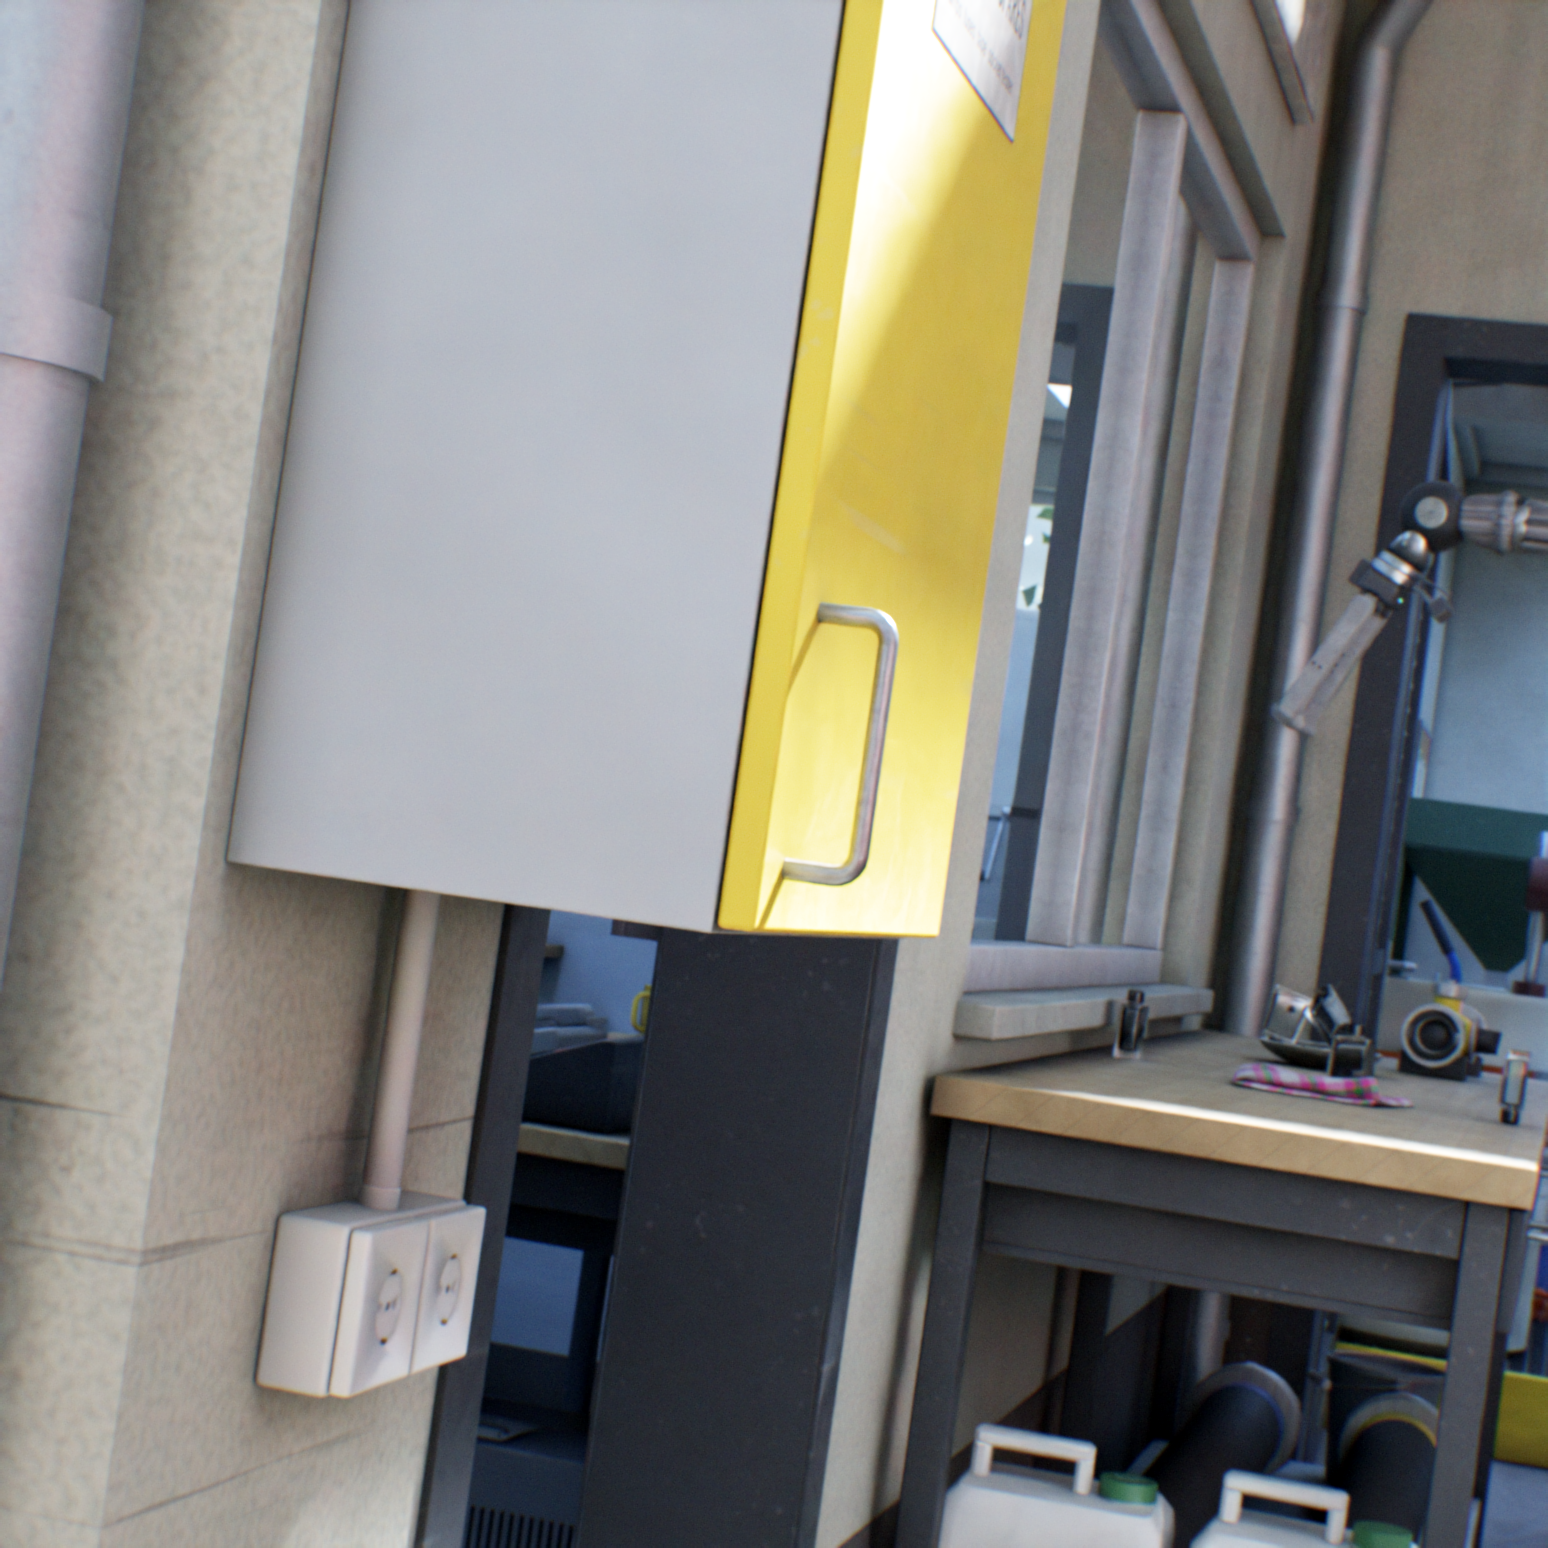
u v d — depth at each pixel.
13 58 1.367
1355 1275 3.053
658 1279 2.861
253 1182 1.542
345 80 1.471
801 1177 2.832
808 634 1.422
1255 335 5.130
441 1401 1.838
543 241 1.440
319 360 1.465
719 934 2.866
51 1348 1.437
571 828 1.418
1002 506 3.133
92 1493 1.427
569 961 5.788
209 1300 1.509
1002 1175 3.113
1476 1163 2.971
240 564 1.437
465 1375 1.869
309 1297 1.567
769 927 1.422
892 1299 3.109
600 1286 5.154
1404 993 6.820
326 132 1.468
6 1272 1.445
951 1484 3.560
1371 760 5.426
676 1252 2.858
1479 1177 2.970
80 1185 1.438
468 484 1.442
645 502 1.419
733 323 1.413
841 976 2.834
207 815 1.438
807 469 1.402
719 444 1.411
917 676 1.654
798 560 1.401
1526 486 11.060
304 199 1.454
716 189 1.419
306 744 1.455
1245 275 5.085
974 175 1.632
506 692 1.431
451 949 1.770
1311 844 5.450
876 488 1.512
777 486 1.410
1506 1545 5.704
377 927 1.658
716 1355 2.842
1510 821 9.165
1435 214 5.462
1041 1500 3.149
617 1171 3.435
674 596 1.413
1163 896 5.057
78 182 1.378
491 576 1.436
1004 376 1.774
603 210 1.433
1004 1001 3.381
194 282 1.451
